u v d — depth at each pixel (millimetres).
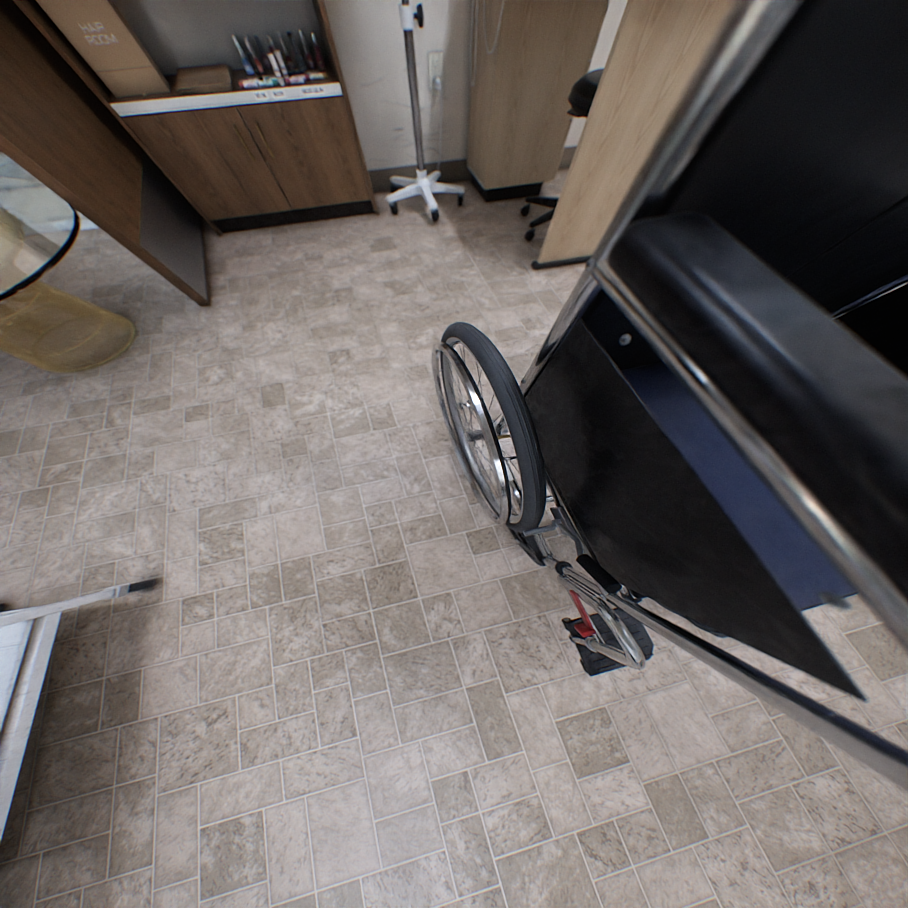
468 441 575
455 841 557
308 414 947
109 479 858
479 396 317
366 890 533
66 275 1230
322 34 955
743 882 535
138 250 888
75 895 531
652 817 570
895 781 117
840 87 108
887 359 317
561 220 1025
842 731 134
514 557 766
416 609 717
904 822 566
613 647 369
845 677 128
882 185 160
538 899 528
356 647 686
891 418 87
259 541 785
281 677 663
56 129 756
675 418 307
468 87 1182
